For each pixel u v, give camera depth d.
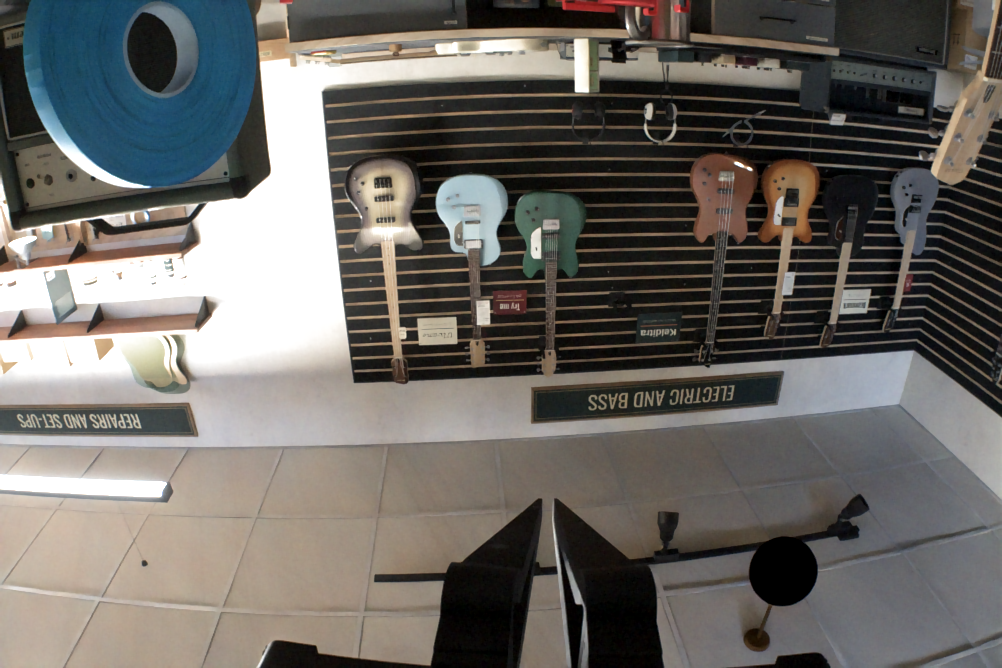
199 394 3.269
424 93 2.658
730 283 3.103
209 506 2.921
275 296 3.051
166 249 2.789
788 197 2.786
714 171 2.730
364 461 3.296
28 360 2.904
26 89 0.575
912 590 2.150
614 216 2.934
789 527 2.627
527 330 3.167
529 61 2.633
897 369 3.410
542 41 2.111
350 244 2.939
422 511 2.908
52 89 0.360
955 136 0.674
